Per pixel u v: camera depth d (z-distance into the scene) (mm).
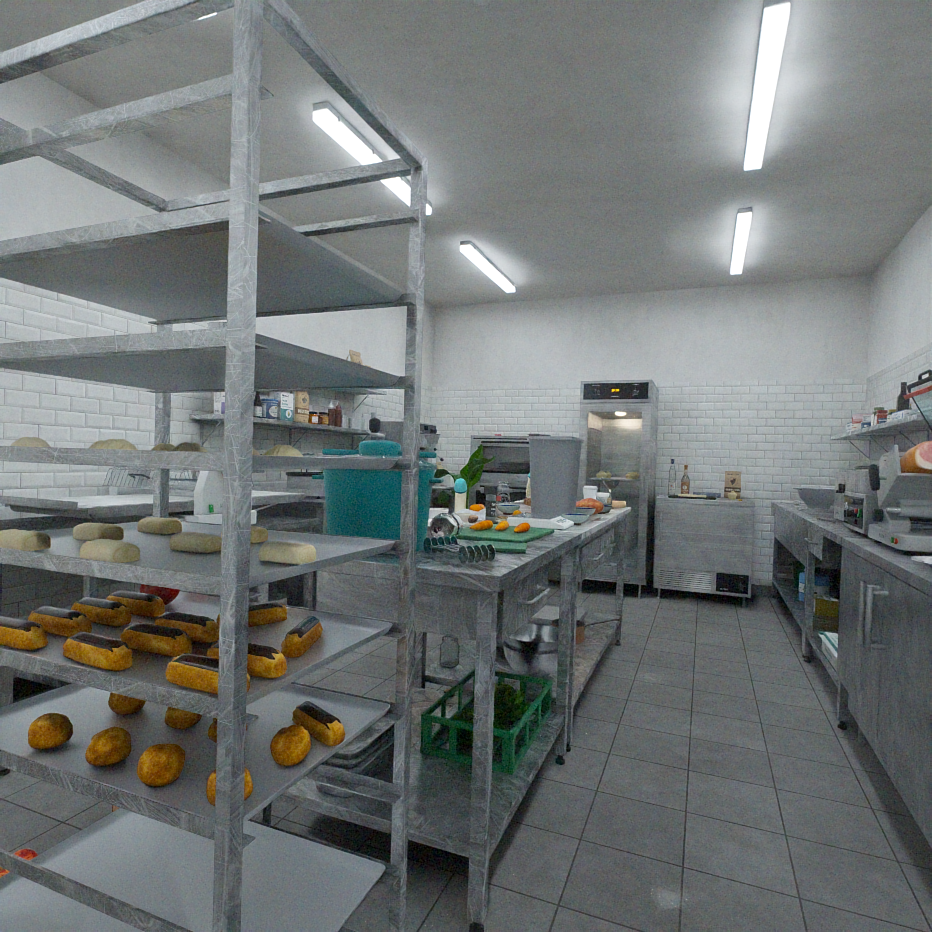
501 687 2215
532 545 1924
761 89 2584
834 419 5291
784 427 5439
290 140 3265
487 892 1473
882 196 3705
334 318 4959
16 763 865
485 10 2280
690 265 5078
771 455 5481
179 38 2487
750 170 3434
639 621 4466
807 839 1884
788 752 2462
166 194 3398
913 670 1711
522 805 2021
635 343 5928
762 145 3029
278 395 4076
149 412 3347
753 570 5543
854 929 1518
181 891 1040
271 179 3735
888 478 2198
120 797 785
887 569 1986
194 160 3523
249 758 915
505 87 2744
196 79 2757
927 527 2331
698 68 2572
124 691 781
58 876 833
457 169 3532
